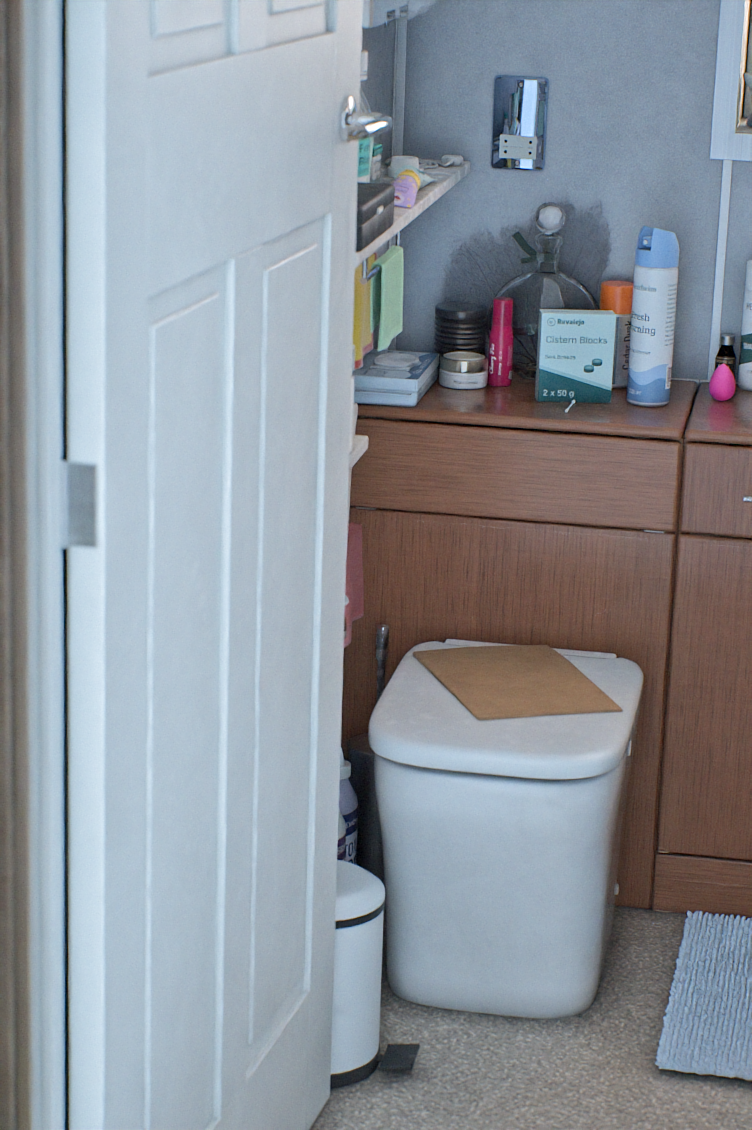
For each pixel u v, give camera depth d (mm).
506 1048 3431
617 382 3911
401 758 3332
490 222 3990
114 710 2329
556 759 3294
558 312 3777
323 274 2861
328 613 3008
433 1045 3433
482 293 4024
